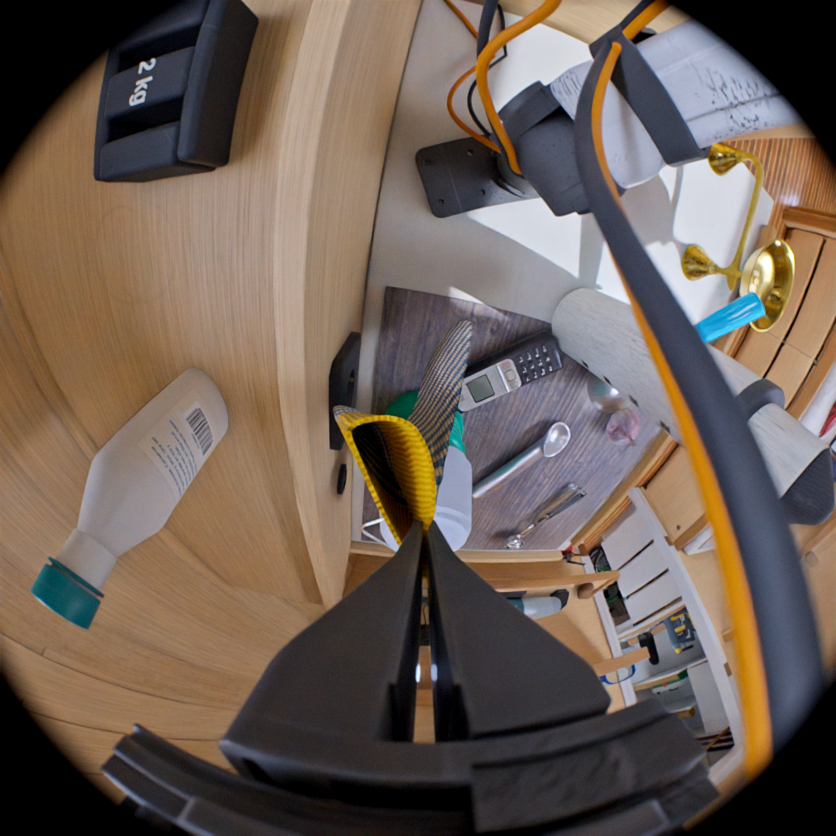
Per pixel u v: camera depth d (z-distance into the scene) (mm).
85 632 136
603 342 204
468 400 326
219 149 76
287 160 76
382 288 273
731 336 260
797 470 59
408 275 265
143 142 52
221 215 106
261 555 324
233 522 276
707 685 897
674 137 50
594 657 808
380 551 563
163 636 246
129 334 139
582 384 340
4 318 82
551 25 92
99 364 149
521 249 247
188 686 250
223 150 79
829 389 484
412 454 101
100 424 188
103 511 80
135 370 157
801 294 567
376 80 96
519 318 290
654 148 61
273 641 506
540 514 496
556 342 283
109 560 76
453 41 116
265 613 504
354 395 276
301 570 345
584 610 987
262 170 95
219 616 371
